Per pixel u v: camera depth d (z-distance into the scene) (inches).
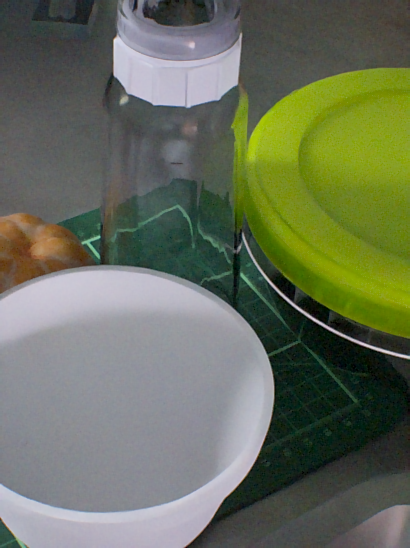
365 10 28.55
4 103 25.23
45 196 23.13
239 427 16.86
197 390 17.97
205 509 15.12
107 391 18.62
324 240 18.02
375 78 21.32
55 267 18.56
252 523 17.98
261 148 19.56
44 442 18.28
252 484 18.35
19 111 25.05
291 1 28.67
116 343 18.21
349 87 21.04
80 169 23.76
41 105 25.23
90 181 23.51
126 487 17.99
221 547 17.64
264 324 20.79
